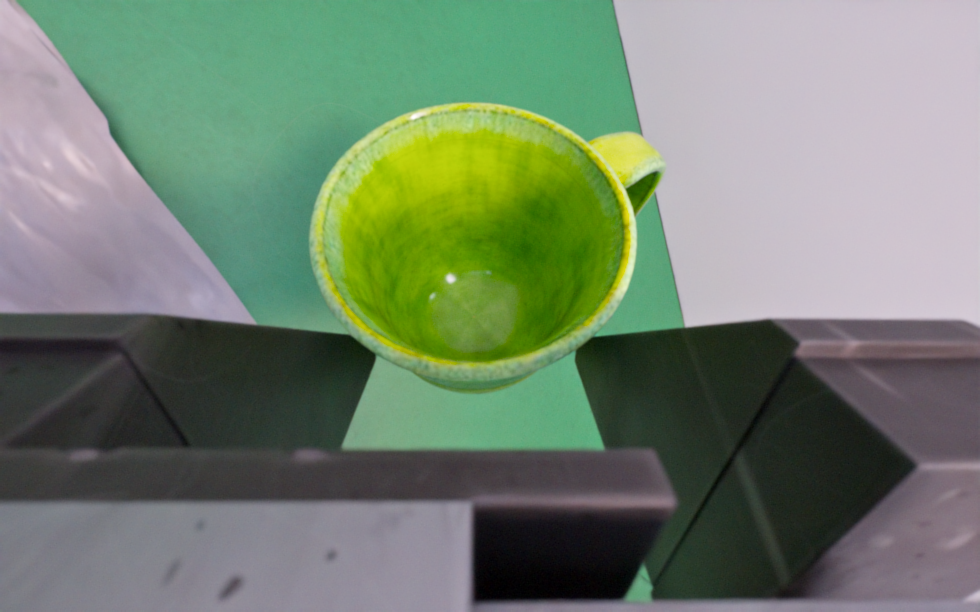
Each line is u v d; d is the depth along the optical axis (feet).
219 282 0.740
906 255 1.149
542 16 1.218
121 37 0.648
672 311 1.793
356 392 0.380
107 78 0.640
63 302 0.600
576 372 1.399
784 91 1.180
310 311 0.847
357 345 0.382
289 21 0.796
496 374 0.295
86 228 0.574
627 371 0.291
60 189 0.537
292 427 0.251
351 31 0.871
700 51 1.293
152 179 0.680
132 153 0.663
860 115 1.082
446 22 1.014
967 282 1.080
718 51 1.256
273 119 0.787
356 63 0.881
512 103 1.161
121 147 0.654
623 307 1.556
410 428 1.007
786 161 1.259
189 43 0.702
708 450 0.187
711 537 0.186
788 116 1.201
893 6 0.950
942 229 1.068
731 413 0.170
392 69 0.933
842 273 1.290
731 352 0.171
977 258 1.044
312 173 0.836
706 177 1.470
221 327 0.181
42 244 0.551
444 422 1.069
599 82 1.400
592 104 1.382
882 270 1.207
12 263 0.545
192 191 0.714
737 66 1.238
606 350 0.340
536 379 1.277
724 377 0.175
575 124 1.333
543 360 0.300
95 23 0.629
